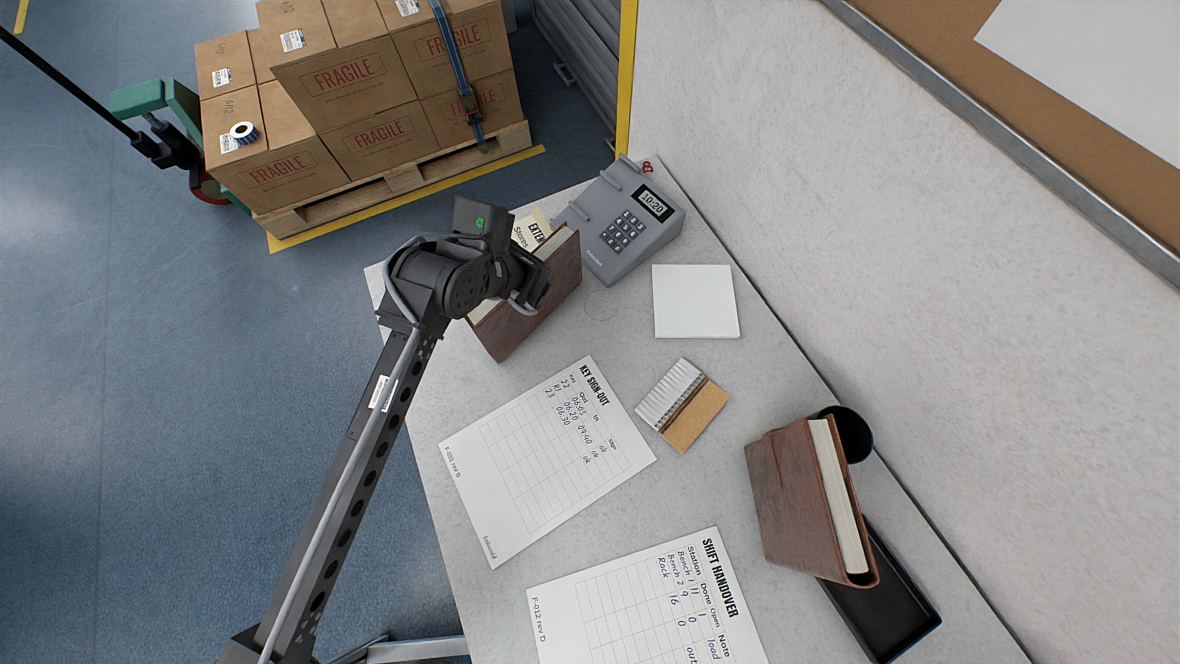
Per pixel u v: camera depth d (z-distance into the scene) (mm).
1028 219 378
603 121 2025
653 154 1001
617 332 763
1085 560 452
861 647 555
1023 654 549
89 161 2038
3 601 1260
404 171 1787
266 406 1486
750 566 602
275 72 1305
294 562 361
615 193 826
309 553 325
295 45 1333
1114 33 281
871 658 543
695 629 571
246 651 341
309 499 1350
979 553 581
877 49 438
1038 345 411
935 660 550
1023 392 442
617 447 675
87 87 2278
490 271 487
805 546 481
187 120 1555
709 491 646
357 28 1369
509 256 550
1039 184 361
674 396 698
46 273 1765
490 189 1871
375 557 1274
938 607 574
